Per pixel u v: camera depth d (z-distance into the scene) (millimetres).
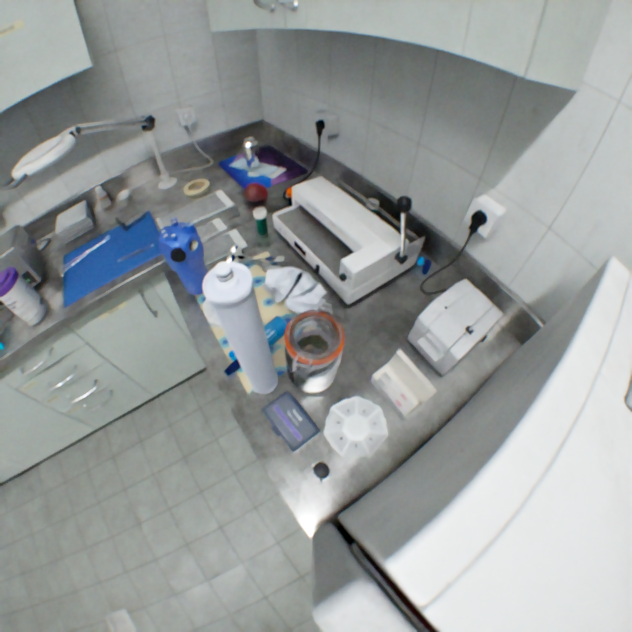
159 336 1115
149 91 893
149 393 1335
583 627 80
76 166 914
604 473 147
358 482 501
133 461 1277
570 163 378
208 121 1144
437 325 574
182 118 1022
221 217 966
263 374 529
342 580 149
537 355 328
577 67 231
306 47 779
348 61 689
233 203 1011
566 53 194
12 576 749
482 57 204
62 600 756
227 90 1080
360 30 297
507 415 233
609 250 378
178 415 1439
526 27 148
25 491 1076
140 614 808
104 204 1032
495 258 650
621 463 148
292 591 946
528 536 134
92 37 605
